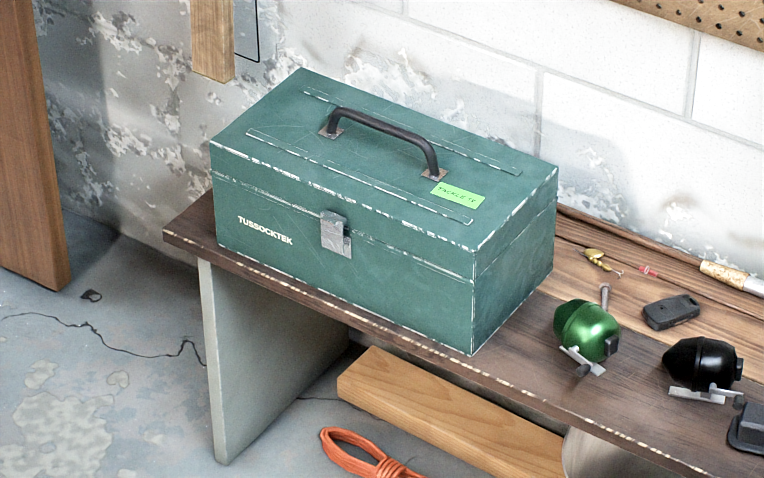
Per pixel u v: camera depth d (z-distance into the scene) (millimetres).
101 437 2816
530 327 2364
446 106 2582
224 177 2405
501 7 2432
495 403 2862
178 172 2991
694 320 2370
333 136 2385
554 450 2735
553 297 2406
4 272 3101
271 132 2396
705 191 2404
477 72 2516
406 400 2815
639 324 2366
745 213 2386
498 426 2773
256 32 2718
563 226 2511
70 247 3147
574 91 2438
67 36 2968
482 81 2520
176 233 2509
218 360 2640
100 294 3058
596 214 2529
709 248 2449
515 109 2513
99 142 3067
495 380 2298
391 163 2345
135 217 3121
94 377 2914
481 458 2745
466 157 2353
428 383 2842
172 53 2844
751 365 2308
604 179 2490
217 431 2734
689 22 2243
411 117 2416
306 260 2403
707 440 2215
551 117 2484
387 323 2372
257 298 2667
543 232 2371
